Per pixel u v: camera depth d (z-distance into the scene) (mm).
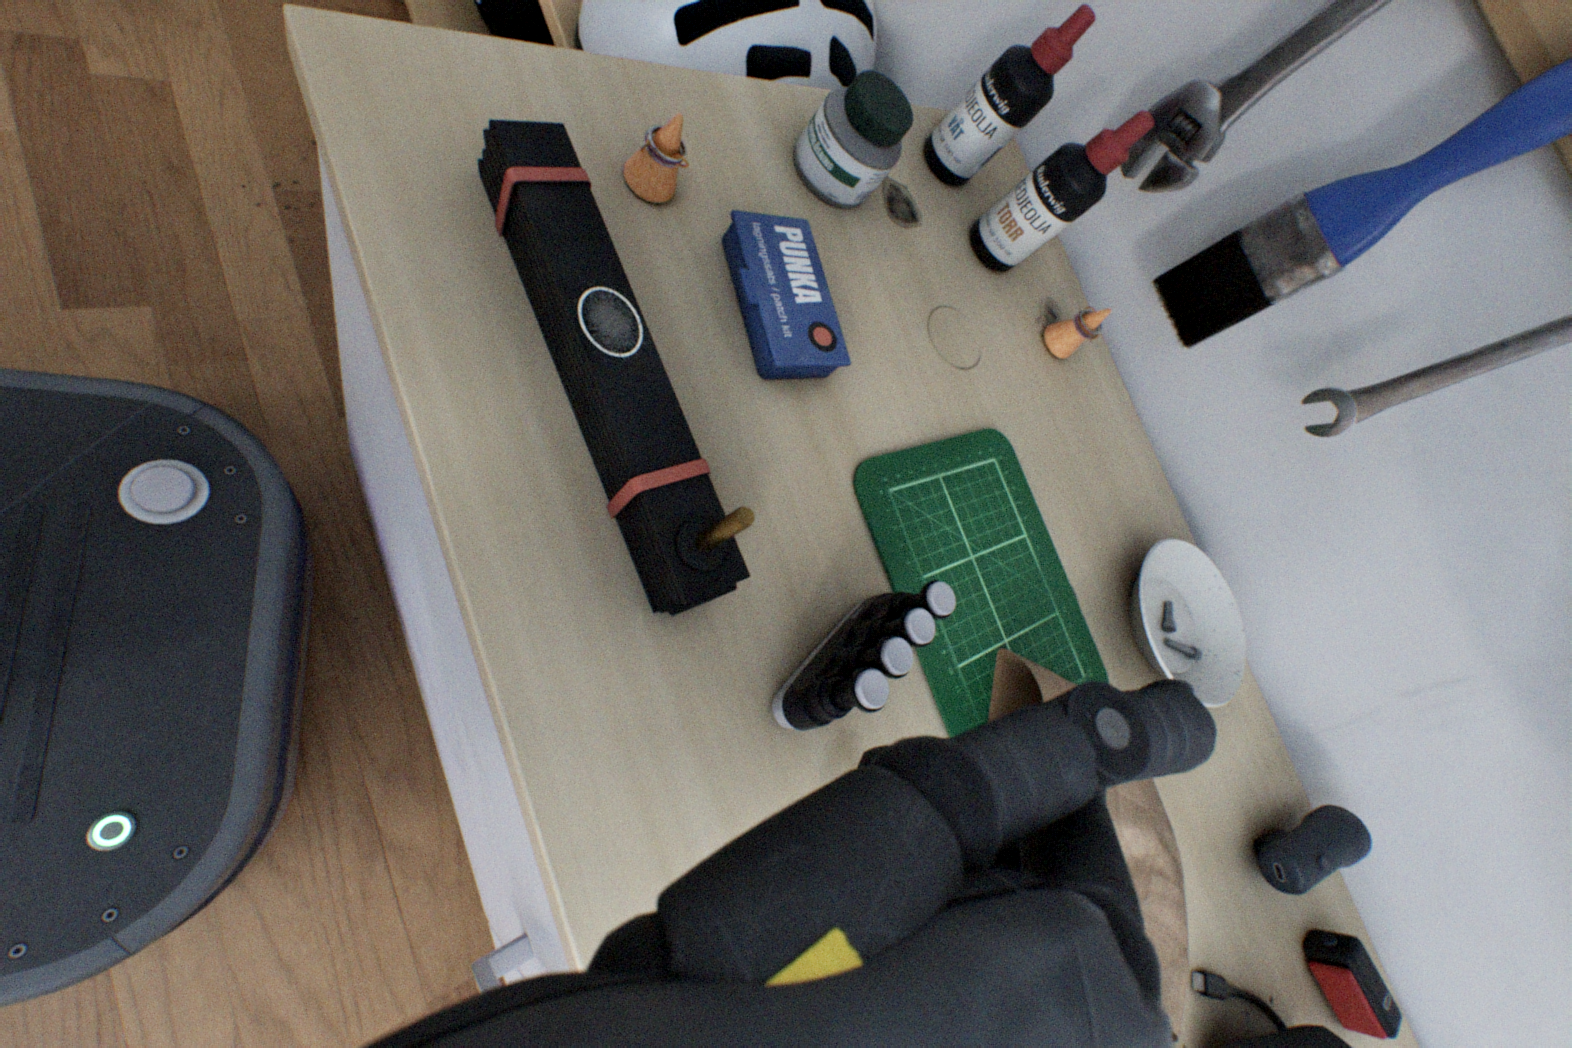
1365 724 478
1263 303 418
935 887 87
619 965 77
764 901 79
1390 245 411
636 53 517
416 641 559
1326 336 446
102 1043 554
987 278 483
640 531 275
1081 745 112
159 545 477
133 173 741
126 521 472
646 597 290
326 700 692
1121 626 445
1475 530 410
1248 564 515
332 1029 624
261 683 484
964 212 493
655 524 263
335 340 794
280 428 741
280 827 646
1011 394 458
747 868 84
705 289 354
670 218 356
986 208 509
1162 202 506
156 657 460
